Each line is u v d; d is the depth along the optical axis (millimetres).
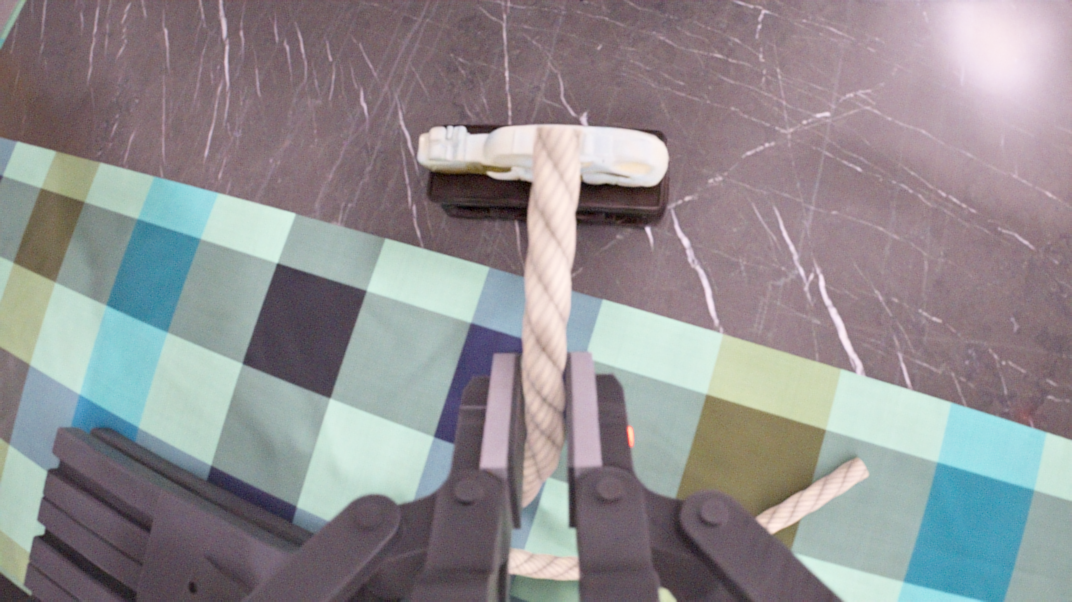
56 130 351
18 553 301
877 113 267
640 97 287
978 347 242
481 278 283
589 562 96
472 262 285
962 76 263
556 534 258
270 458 284
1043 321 238
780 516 236
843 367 251
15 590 300
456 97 302
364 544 100
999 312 242
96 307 318
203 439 292
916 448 240
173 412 297
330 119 312
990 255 247
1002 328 241
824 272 259
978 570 225
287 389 289
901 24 273
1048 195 246
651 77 288
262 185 311
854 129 268
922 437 240
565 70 295
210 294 306
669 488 254
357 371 285
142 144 333
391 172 300
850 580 235
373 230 296
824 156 268
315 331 292
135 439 299
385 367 283
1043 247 243
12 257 339
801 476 246
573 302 275
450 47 308
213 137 323
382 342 285
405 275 289
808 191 266
